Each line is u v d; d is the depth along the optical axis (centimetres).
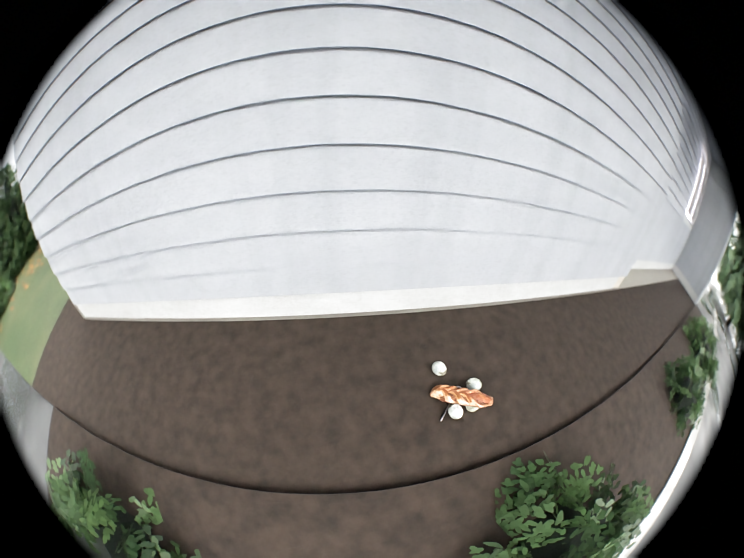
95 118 23.2
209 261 65.7
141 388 58.6
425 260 74.7
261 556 28.8
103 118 24.8
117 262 58.3
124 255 56.5
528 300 100.8
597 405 57.4
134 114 29.8
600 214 65.1
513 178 56.9
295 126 44.4
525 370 72.8
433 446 56.9
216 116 38.9
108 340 68.8
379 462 54.0
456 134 48.2
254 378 69.6
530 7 17.9
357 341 81.8
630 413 47.1
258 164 49.4
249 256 66.9
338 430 60.3
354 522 39.5
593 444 44.6
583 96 34.4
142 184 44.2
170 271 65.3
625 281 119.1
